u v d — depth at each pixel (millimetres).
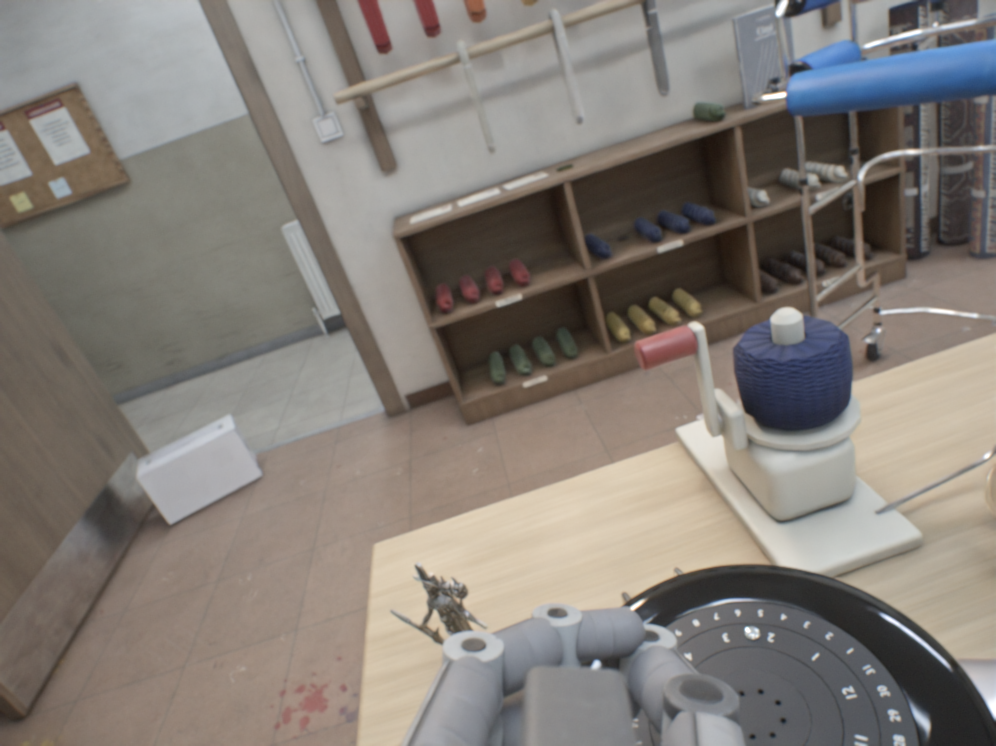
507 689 143
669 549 488
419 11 1777
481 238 2319
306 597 1750
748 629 204
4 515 1799
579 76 2132
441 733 111
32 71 3096
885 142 2142
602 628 160
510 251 2355
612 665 171
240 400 3309
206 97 3261
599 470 603
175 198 3456
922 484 466
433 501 1973
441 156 2188
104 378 3848
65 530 2012
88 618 1975
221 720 1451
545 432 2128
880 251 2343
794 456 432
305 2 1931
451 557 558
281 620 1697
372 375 2502
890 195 2211
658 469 577
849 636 193
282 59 1991
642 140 2132
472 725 117
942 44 2107
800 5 1213
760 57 1996
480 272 2375
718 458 544
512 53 2074
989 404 517
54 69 3107
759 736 175
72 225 3441
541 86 2131
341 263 2304
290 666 1538
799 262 2378
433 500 1977
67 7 3000
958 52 887
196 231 3548
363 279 2341
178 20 3092
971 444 485
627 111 2203
